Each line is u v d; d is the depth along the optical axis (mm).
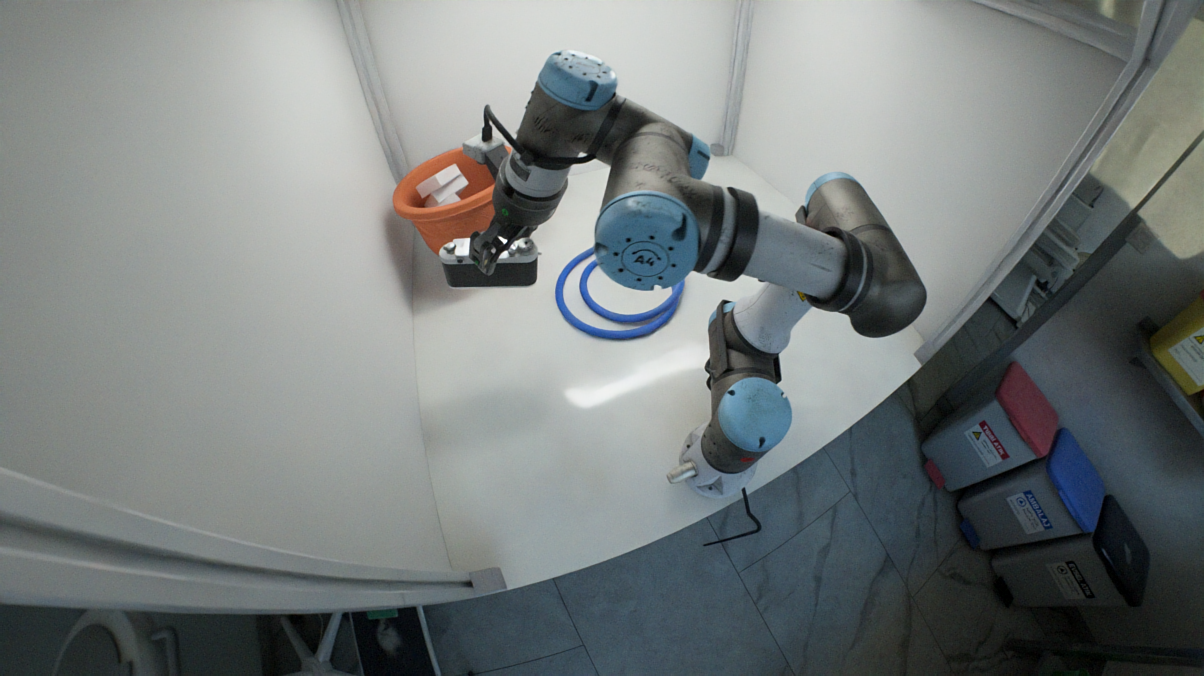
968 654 591
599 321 726
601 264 215
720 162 1152
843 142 727
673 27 796
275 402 219
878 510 1088
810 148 845
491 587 392
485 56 706
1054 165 268
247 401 183
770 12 715
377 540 291
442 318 739
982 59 310
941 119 449
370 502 315
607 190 224
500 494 515
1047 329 723
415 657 668
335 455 287
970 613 696
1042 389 764
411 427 533
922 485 1113
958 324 536
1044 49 204
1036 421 680
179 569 65
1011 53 257
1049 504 566
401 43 588
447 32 618
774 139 965
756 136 1035
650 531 479
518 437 577
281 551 131
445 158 772
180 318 130
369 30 526
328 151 419
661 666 824
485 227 708
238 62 183
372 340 486
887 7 424
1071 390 636
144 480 76
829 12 558
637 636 901
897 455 1224
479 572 405
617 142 266
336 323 380
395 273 690
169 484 91
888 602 837
